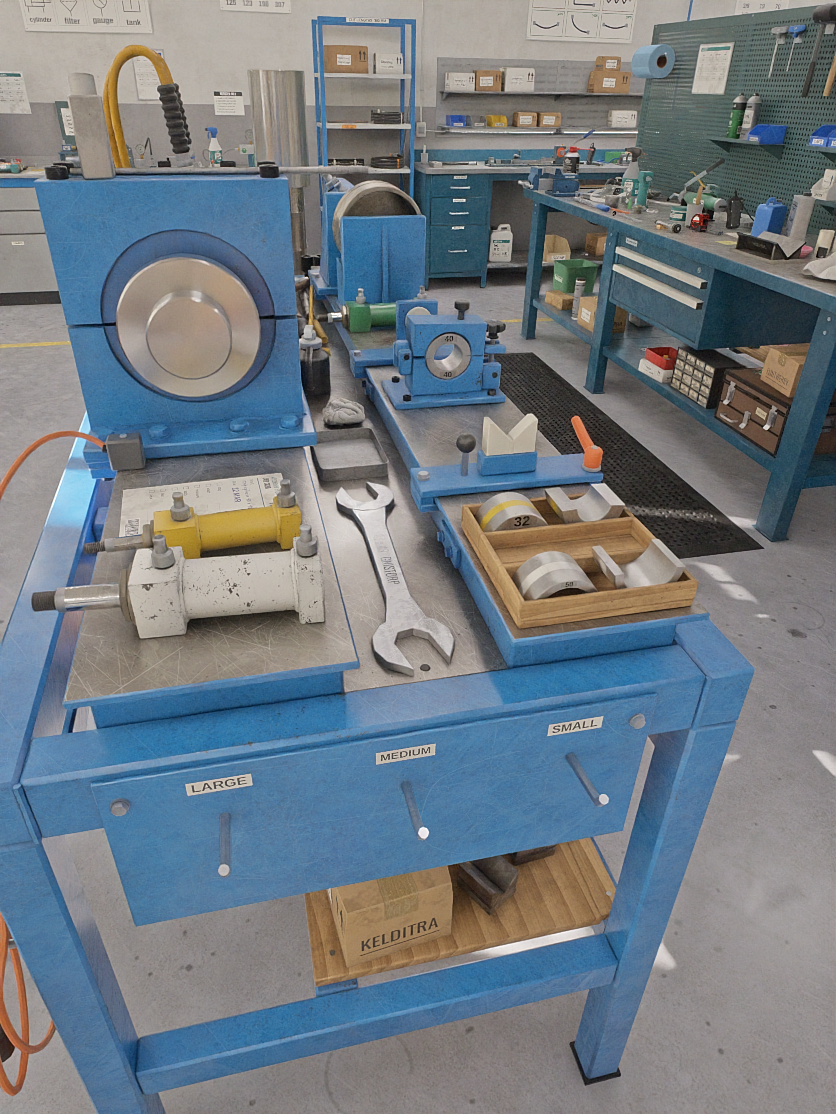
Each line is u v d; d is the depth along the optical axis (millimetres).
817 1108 1258
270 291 1057
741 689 811
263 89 2185
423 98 5910
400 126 5605
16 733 704
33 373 4299
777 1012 1388
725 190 3950
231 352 1038
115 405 1092
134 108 5523
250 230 1010
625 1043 1235
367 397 1476
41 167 5504
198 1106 1247
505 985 1061
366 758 727
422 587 924
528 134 6206
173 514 826
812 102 3286
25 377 4240
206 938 1491
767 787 1833
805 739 1970
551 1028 1358
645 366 3626
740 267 2791
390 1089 1272
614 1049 1237
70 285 996
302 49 5564
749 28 3616
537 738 769
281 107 2207
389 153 6062
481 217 5921
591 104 6192
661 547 801
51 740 698
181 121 1688
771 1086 1285
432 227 5877
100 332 1035
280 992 1405
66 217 954
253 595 729
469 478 1010
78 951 794
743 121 3581
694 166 4150
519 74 5807
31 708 732
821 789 1831
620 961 1089
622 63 6084
